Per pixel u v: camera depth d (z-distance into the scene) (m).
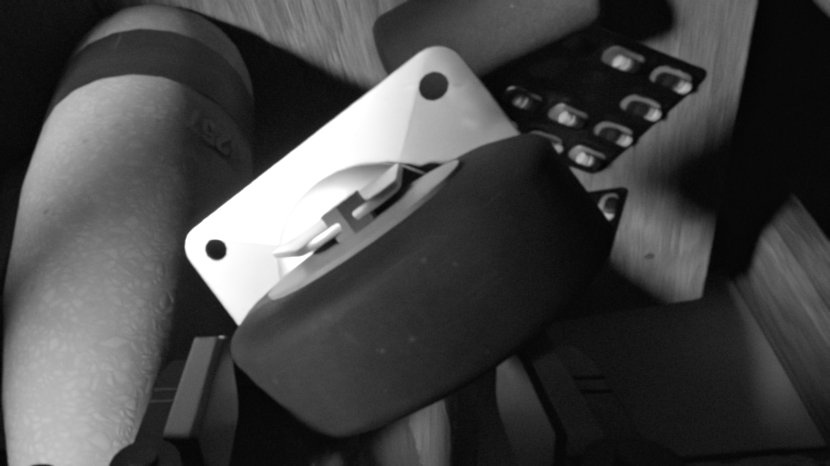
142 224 0.255
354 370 0.110
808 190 0.631
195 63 0.321
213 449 0.126
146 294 0.243
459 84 0.181
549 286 0.104
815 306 0.486
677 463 0.091
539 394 0.110
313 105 0.399
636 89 0.372
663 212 0.439
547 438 0.105
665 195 0.428
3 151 0.449
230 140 0.310
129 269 0.245
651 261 0.475
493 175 0.108
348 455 0.312
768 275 0.534
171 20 0.339
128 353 0.232
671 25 0.342
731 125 0.384
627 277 0.489
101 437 0.221
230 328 0.277
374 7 0.349
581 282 0.105
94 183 0.267
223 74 0.331
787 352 0.532
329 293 0.111
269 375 0.124
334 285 0.111
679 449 0.546
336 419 0.117
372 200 0.134
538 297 0.103
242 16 0.360
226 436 0.139
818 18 0.742
